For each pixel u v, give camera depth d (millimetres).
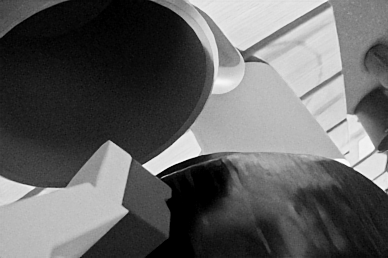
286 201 73
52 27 184
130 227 60
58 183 134
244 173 83
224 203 76
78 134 152
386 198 82
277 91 255
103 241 61
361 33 1566
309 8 258
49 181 132
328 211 71
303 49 290
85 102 162
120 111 157
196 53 125
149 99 153
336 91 358
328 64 319
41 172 132
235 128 245
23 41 176
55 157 141
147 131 148
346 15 1435
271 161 88
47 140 144
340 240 65
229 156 95
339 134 434
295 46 284
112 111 158
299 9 255
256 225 69
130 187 63
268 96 250
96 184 57
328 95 357
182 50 136
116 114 157
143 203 63
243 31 251
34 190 295
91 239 55
